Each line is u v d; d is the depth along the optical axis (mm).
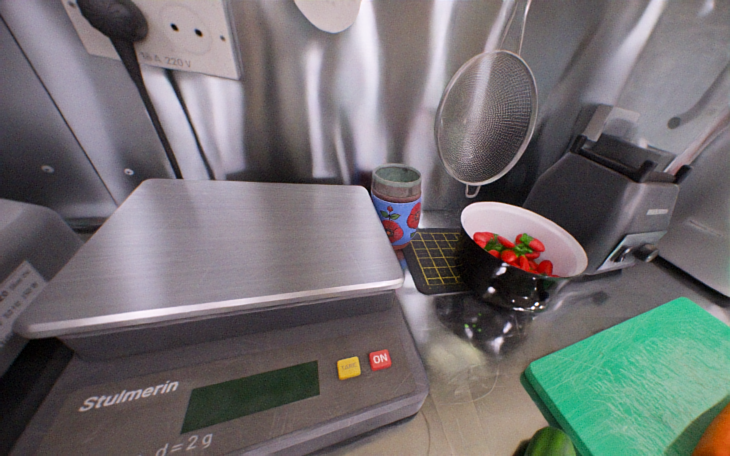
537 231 463
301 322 235
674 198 455
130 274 185
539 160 621
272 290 201
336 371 215
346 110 388
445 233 513
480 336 333
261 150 377
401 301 351
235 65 289
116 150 316
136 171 336
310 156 409
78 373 178
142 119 308
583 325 392
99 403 167
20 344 197
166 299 176
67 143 296
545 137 581
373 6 325
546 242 454
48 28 244
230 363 202
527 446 243
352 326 253
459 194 588
